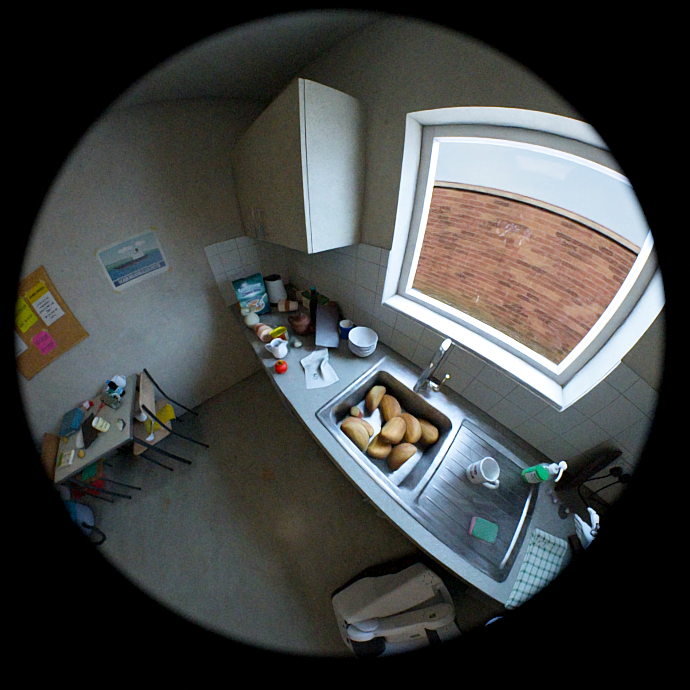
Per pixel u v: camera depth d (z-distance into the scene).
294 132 0.375
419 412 0.769
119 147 0.317
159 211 0.682
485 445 0.533
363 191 0.633
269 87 0.515
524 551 0.204
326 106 0.341
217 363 1.511
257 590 0.484
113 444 0.537
